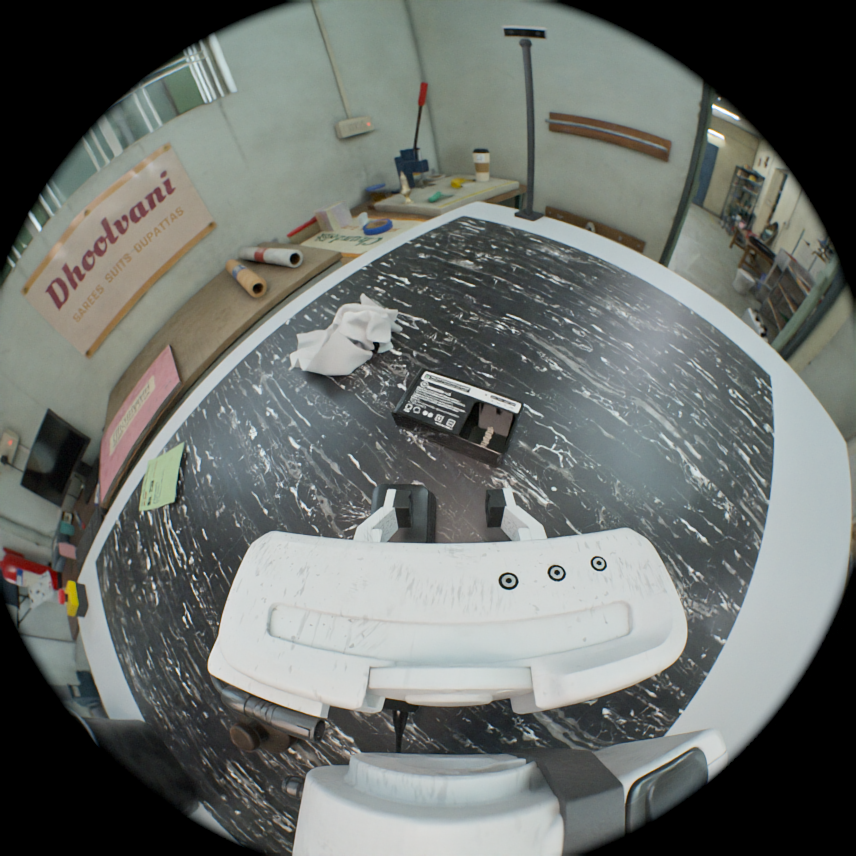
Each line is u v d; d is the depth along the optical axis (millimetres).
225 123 371
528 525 127
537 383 300
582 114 471
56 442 378
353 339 327
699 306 328
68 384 435
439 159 1103
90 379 523
